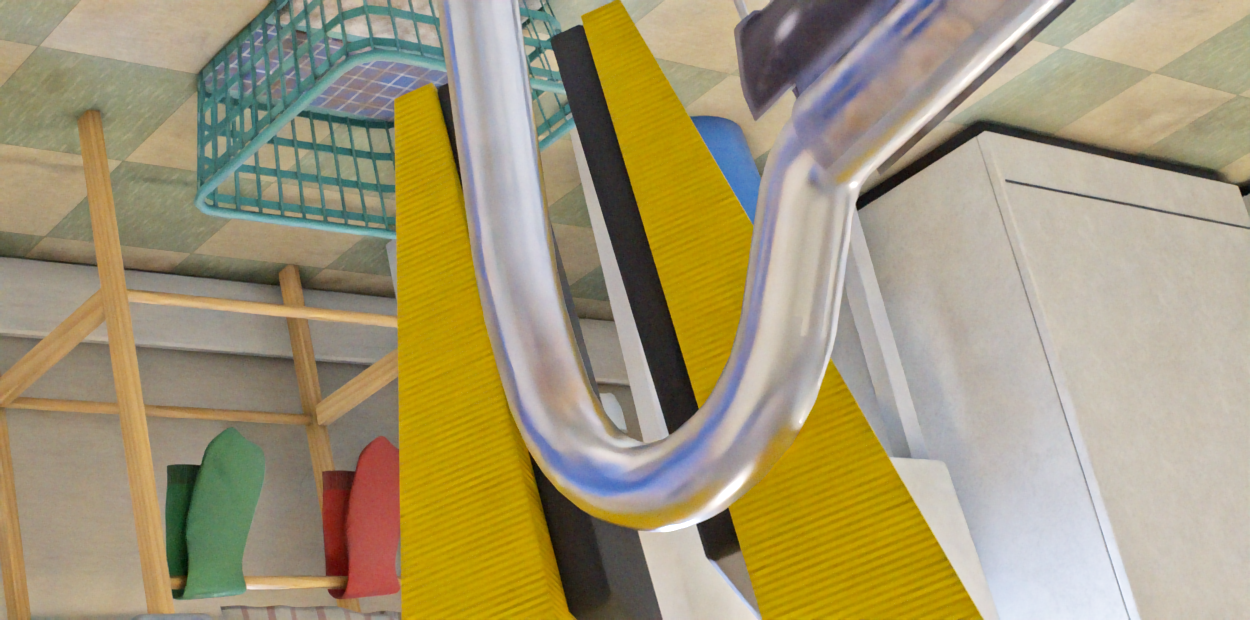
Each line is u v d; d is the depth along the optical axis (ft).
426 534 0.311
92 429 9.720
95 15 8.066
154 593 7.962
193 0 8.118
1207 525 10.369
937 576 0.277
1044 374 10.208
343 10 8.323
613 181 0.338
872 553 0.282
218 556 8.148
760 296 0.253
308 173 9.658
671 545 8.694
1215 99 11.134
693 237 0.322
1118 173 11.271
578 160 9.469
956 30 0.229
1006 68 10.236
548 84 8.201
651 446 0.272
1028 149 10.790
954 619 0.273
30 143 8.855
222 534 8.212
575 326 0.358
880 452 0.290
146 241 9.938
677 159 0.332
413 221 0.346
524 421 0.291
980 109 10.607
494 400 0.320
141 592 9.523
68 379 9.751
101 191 8.557
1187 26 10.243
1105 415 10.205
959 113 10.597
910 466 9.731
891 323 10.962
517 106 0.306
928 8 0.231
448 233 0.341
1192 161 11.867
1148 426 10.407
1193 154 11.774
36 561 9.255
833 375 0.300
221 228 9.984
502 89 0.306
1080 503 9.990
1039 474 10.181
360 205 10.080
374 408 10.842
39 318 9.720
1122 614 9.764
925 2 0.231
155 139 9.056
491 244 0.300
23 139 8.812
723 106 9.948
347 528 8.609
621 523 0.277
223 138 9.179
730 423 0.257
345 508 8.780
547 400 0.290
